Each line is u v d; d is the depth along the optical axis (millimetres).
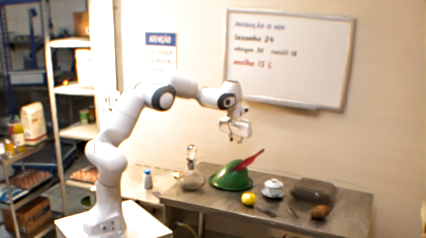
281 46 2183
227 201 2158
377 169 2282
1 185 3234
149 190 2528
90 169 3444
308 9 2040
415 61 1934
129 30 2510
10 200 3021
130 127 1723
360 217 2026
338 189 2304
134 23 2475
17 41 5288
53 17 5215
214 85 2462
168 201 2191
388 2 1857
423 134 2083
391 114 2112
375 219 2421
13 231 3451
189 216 2703
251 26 2196
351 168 2346
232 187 2280
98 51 2668
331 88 2178
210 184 2336
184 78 1787
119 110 1692
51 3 5125
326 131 2311
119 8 2464
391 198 2321
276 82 2290
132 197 2447
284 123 2394
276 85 2298
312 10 2034
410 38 1893
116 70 2662
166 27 2407
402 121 2103
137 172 2766
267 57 2244
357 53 2043
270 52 2224
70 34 5222
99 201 1837
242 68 2333
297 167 2486
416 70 1953
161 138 2785
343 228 1932
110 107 2782
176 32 2398
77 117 5821
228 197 2198
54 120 3130
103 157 1687
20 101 6123
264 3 2117
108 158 1671
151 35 2466
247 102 2428
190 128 2663
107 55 2656
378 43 1974
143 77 2628
